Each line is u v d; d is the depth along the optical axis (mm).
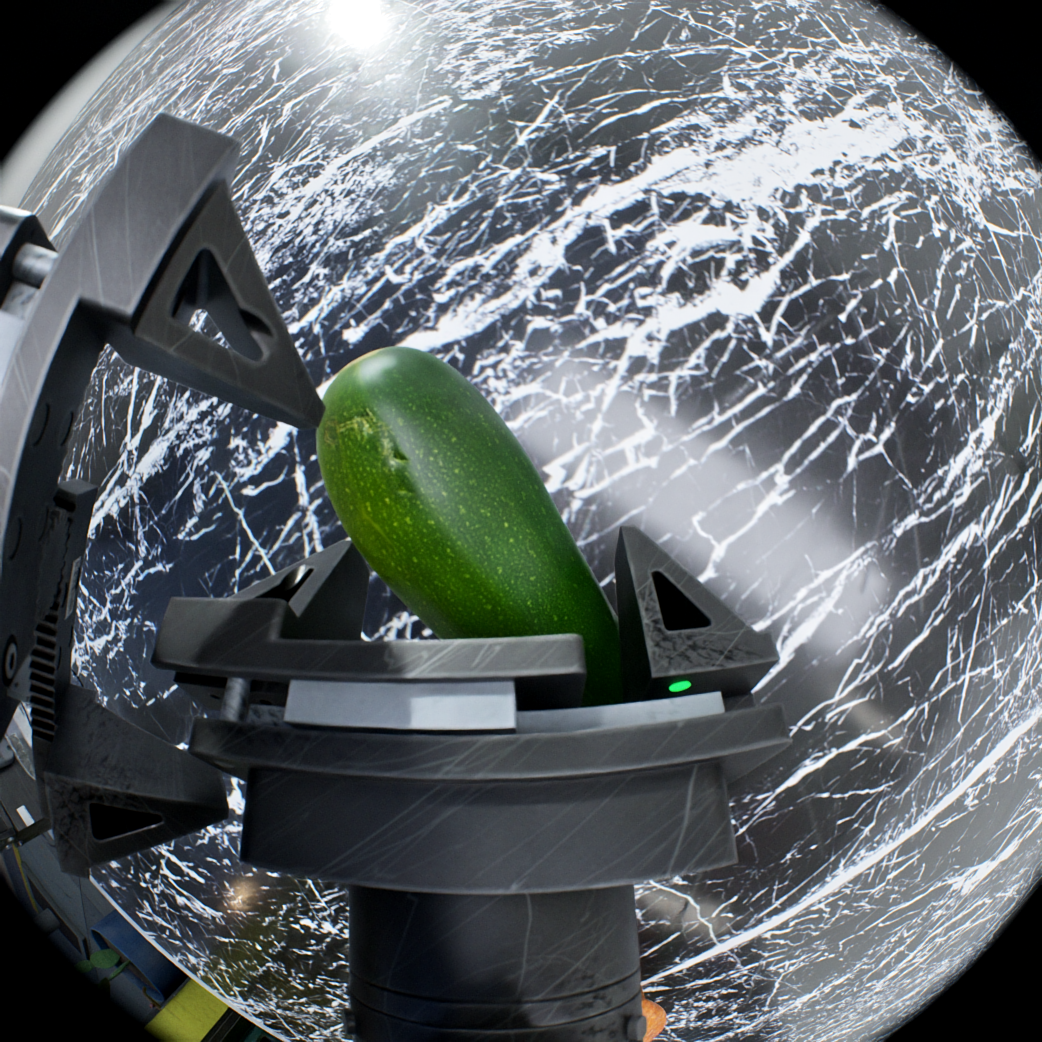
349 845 60
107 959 976
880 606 185
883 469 183
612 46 191
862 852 185
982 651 174
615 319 198
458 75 204
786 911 191
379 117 211
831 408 186
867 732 186
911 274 175
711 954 197
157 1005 817
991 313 167
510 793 66
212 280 64
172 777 79
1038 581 166
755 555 193
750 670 103
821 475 188
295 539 220
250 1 232
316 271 217
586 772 65
